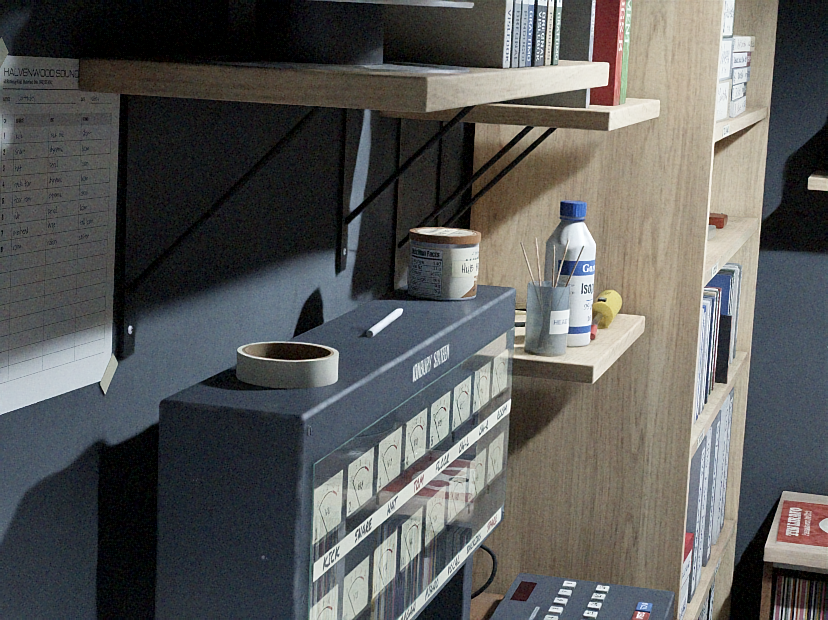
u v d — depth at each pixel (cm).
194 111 167.1
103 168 149.4
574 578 269.8
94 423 152.4
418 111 135.4
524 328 243.3
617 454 265.0
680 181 256.2
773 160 370.7
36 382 141.3
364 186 220.5
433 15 166.1
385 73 138.2
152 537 166.7
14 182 134.9
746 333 347.5
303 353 159.7
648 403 262.4
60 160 141.8
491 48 165.0
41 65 137.3
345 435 153.1
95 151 147.7
